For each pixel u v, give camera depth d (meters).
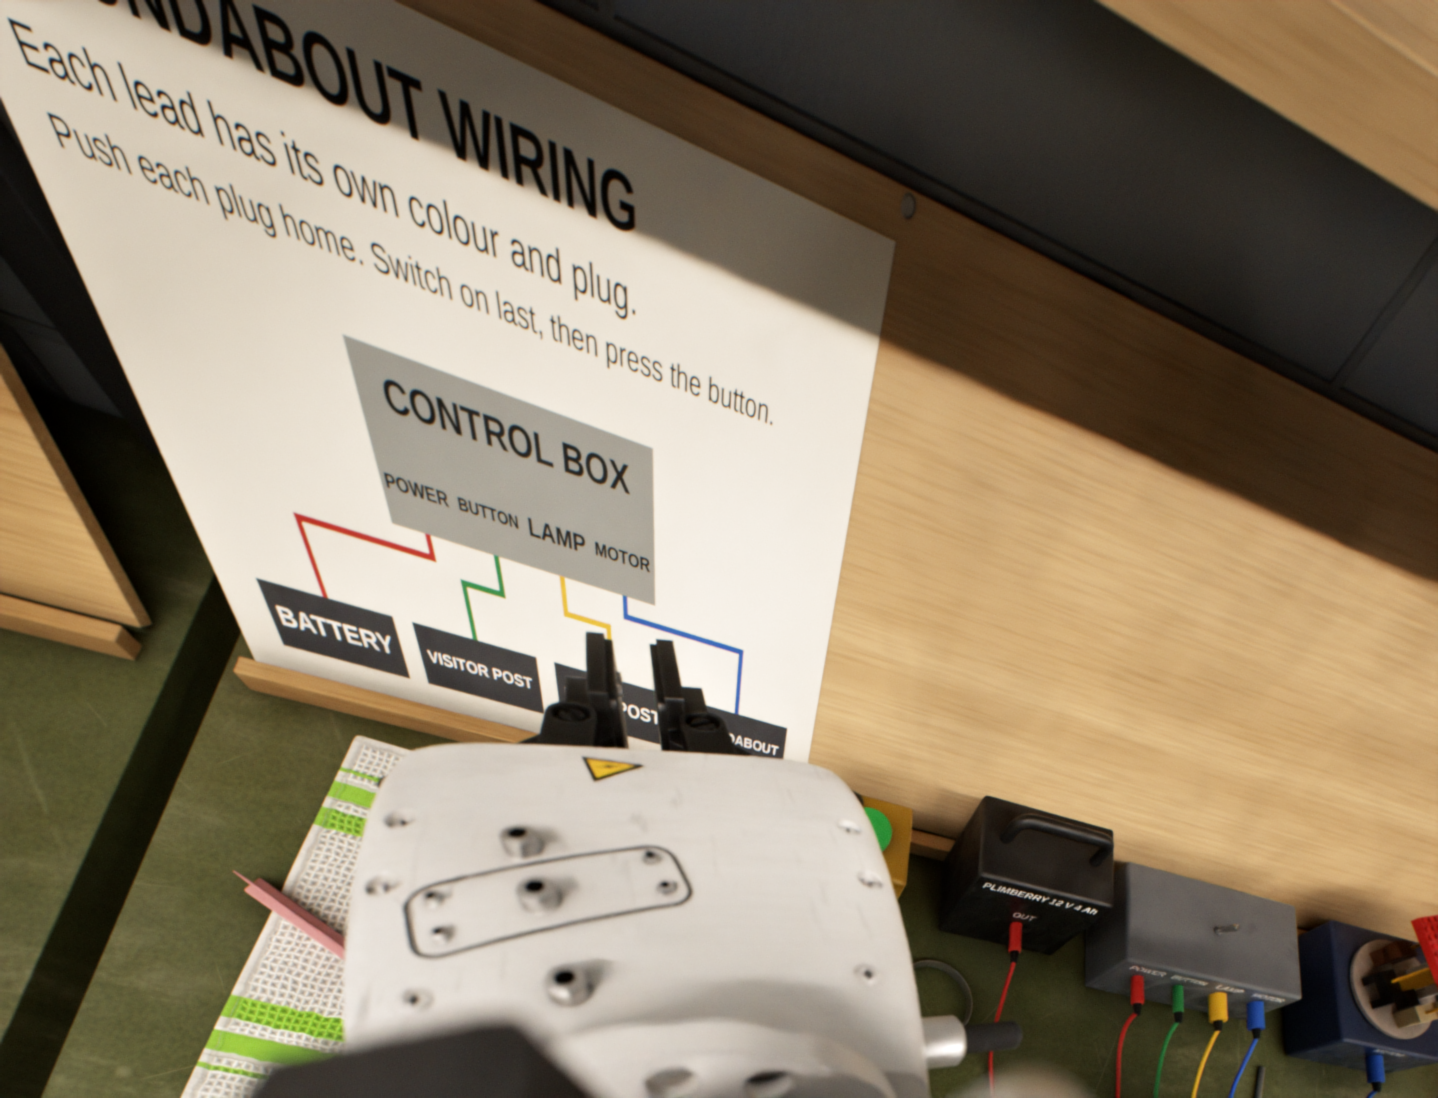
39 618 0.395
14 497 0.367
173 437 0.349
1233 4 0.164
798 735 0.480
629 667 0.442
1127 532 0.391
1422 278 0.330
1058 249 0.333
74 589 0.402
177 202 0.290
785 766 0.135
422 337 0.323
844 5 0.272
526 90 0.270
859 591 0.411
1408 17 0.172
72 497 0.370
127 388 0.413
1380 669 0.454
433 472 0.363
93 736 0.403
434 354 0.328
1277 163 0.300
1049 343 0.330
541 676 0.445
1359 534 0.394
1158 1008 0.577
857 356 0.332
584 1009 0.081
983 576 0.407
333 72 0.266
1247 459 0.366
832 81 0.291
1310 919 0.630
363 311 0.316
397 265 0.306
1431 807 0.538
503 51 0.264
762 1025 0.072
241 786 0.419
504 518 0.379
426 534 0.384
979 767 0.503
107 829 0.399
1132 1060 0.558
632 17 0.280
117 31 0.258
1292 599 0.420
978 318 0.323
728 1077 0.071
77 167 0.283
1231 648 0.442
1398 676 0.458
